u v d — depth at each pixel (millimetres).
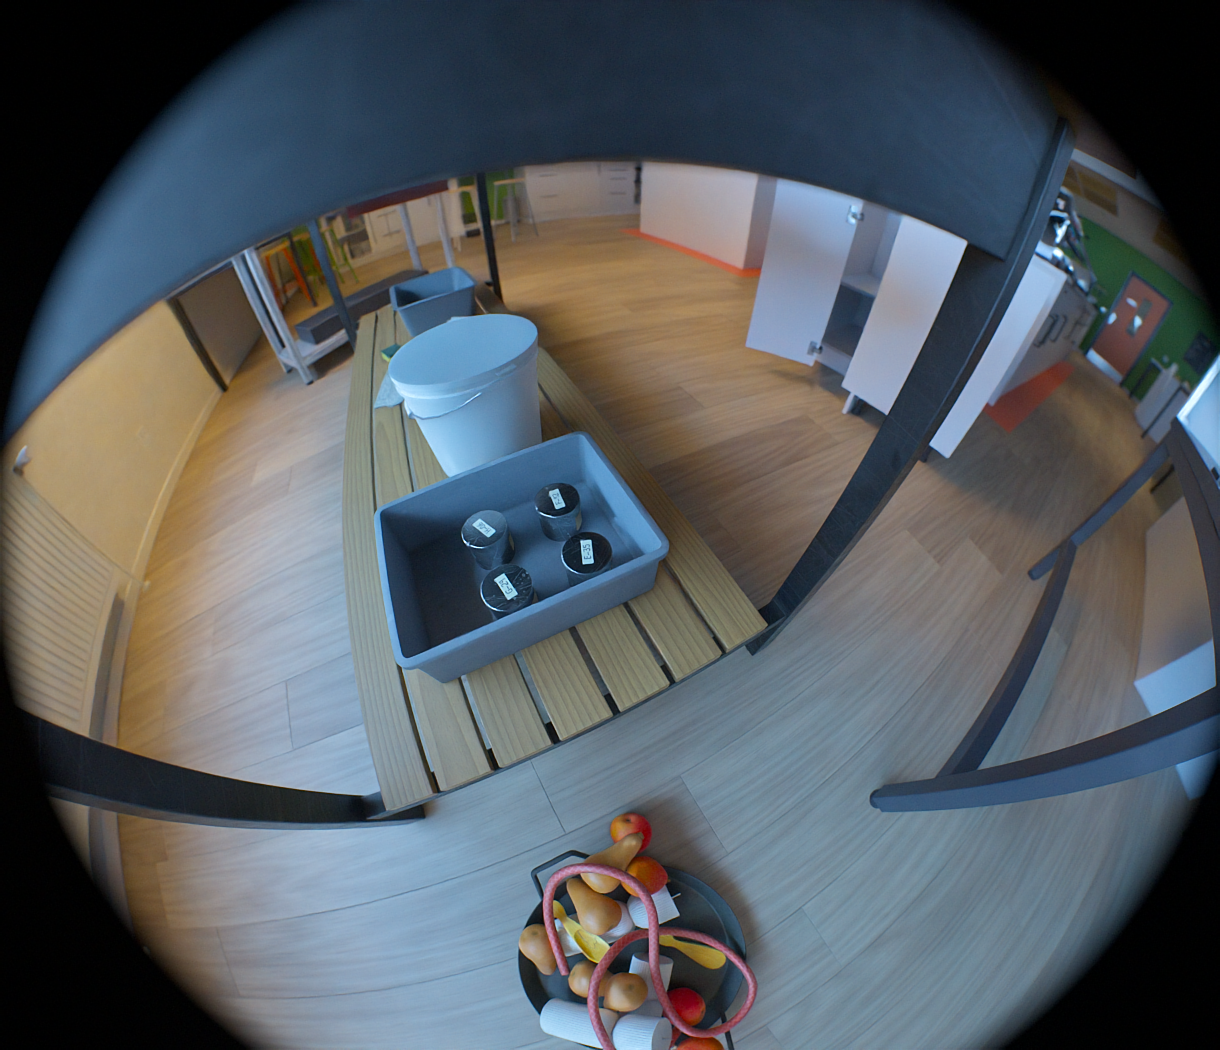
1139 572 901
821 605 866
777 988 383
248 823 214
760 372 1505
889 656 781
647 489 751
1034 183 99
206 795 177
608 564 559
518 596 523
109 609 576
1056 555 791
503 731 482
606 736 695
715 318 1849
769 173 74
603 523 694
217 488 1102
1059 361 2766
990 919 368
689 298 2030
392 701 493
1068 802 475
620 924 437
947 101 56
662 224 3058
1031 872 402
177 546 920
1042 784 245
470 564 637
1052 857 404
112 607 631
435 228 3503
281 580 868
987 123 64
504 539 593
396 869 504
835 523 444
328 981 318
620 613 595
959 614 838
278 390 1546
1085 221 2451
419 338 646
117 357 710
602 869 450
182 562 880
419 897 478
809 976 389
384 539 533
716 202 2383
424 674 523
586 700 514
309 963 331
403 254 3375
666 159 63
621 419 1269
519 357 579
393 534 591
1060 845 415
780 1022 334
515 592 526
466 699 512
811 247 1031
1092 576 899
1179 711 105
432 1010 333
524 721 492
